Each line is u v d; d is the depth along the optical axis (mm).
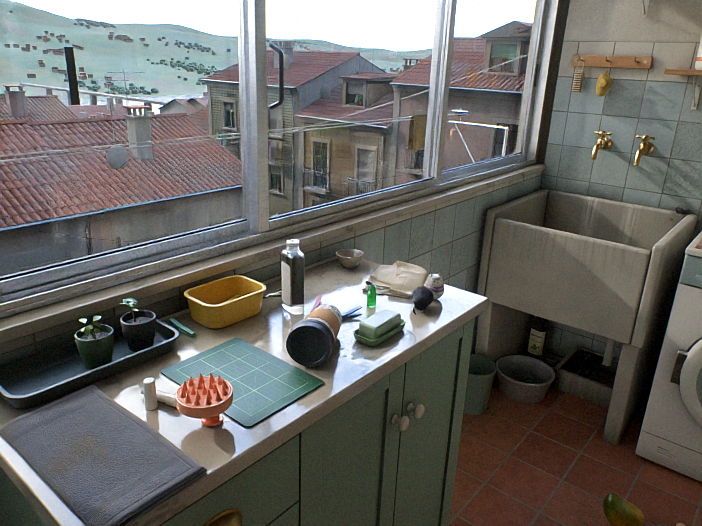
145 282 1146
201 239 1321
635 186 2428
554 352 2860
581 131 2517
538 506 1876
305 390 950
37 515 766
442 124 1955
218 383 864
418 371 1218
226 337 1123
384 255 1795
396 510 1307
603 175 2502
